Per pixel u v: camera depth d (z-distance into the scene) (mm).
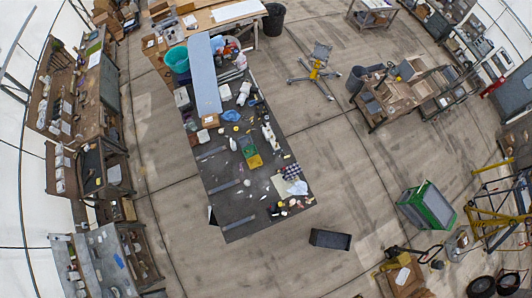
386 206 3070
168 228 2949
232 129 2486
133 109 3623
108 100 3068
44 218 1680
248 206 2203
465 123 3613
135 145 3384
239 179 2297
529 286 1945
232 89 2668
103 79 3029
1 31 1067
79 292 1375
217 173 2316
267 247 2893
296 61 3966
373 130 3295
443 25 3894
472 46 3439
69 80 2635
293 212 2185
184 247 2863
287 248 2888
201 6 3253
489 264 2514
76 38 3409
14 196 1271
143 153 3337
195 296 2613
